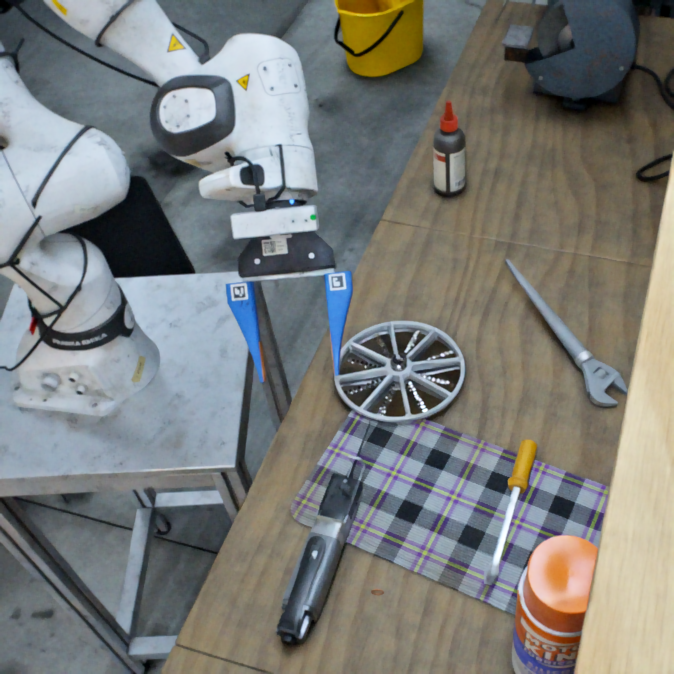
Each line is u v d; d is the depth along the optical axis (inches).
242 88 35.68
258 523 40.62
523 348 46.55
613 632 13.99
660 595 14.34
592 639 13.93
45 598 77.12
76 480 46.63
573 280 49.56
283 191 36.23
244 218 34.44
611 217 52.76
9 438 47.67
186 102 35.82
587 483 40.91
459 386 44.42
